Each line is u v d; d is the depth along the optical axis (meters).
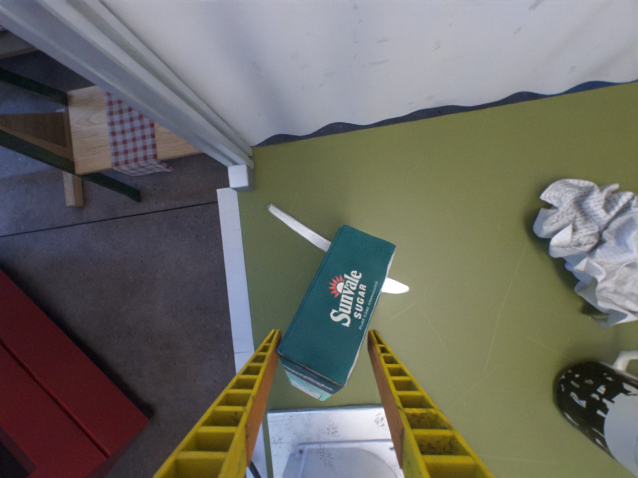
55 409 0.930
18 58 1.346
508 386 0.336
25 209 1.317
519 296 0.337
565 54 0.278
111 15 0.159
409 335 0.351
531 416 0.332
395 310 0.354
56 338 1.124
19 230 1.318
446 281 0.347
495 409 0.337
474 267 0.344
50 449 0.842
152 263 1.233
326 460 0.322
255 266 0.377
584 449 0.324
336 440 0.348
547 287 0.334
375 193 0.361
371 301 0.152
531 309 0.335
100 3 0.152
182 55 0.206
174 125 0.239
